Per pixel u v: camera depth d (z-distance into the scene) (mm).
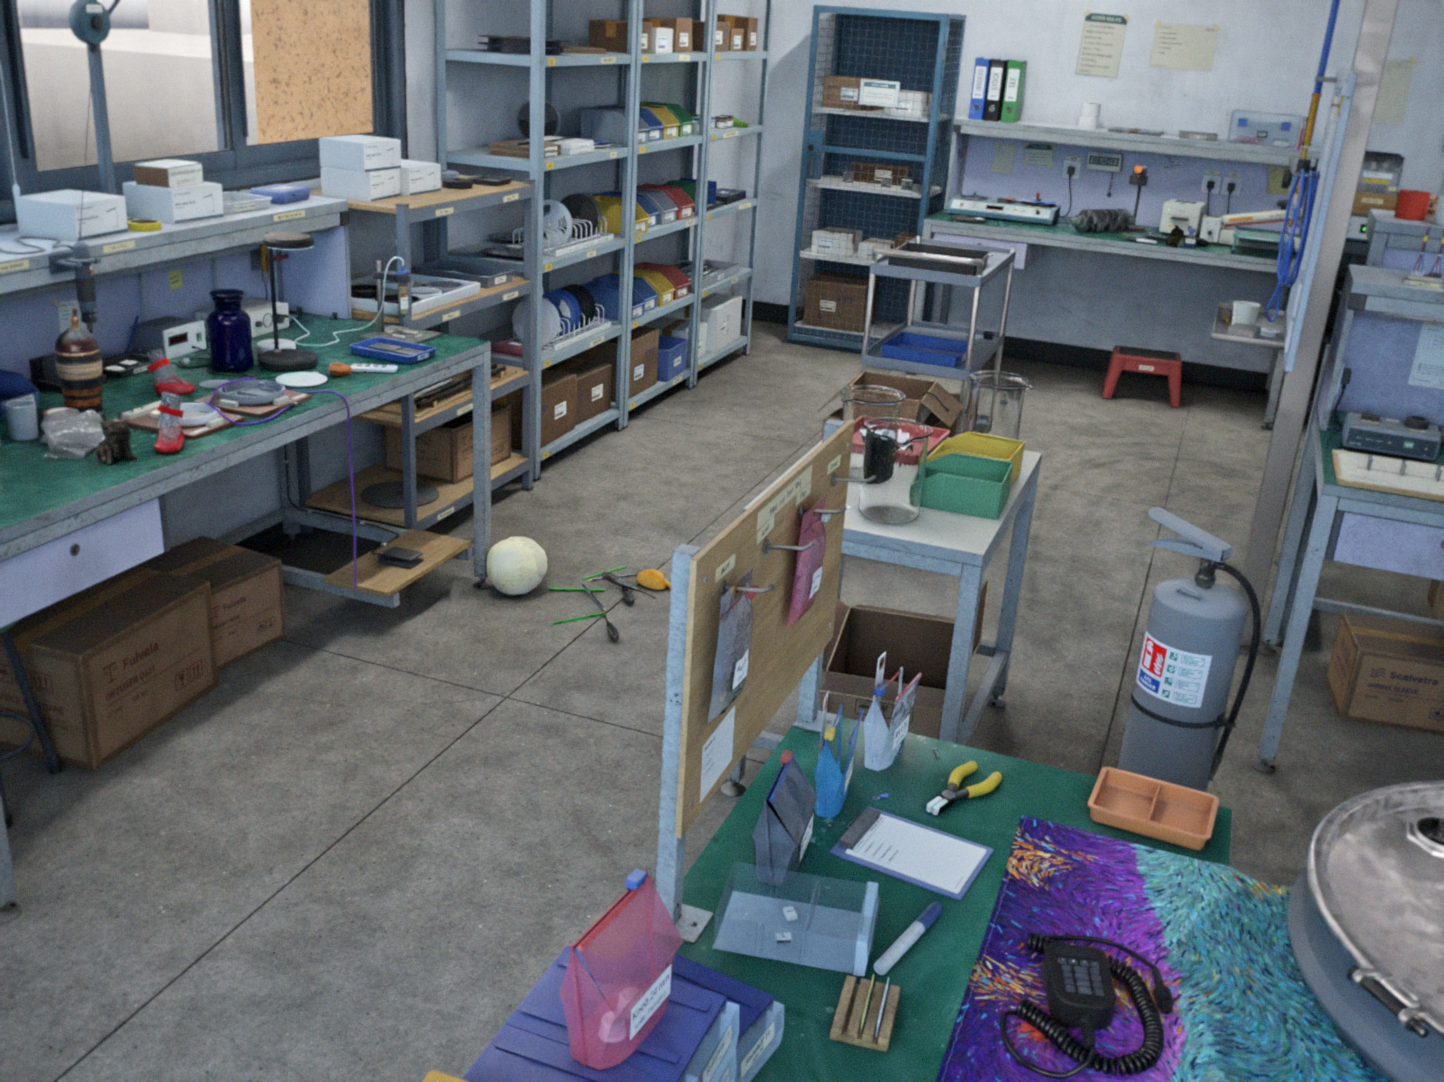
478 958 2601
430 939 2644
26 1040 2327
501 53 4681
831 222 7624
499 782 3183
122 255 3197
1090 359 7362
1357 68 3515
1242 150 6503
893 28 7156
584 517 4824
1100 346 7331
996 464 3096
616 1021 1138
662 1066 1124
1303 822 3232
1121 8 6748
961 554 2787
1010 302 7430
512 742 3356
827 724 1987
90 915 2645
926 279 4965
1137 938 1565
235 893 2738
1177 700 2946
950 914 1588
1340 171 3609
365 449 4798
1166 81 6783
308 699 3492
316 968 2546
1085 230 6558
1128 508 5274
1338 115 3331
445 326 5060
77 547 2612
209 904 2700
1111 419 6456
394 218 4697
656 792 3185
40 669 3056
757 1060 1320
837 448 1788
